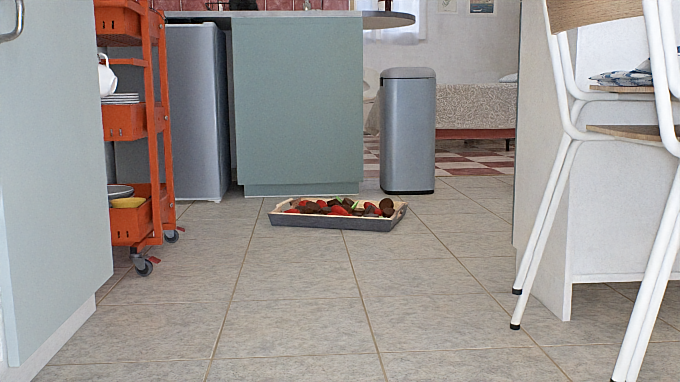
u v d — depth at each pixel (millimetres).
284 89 2888
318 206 2507
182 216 2583
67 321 1300
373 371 1144
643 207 1357
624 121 1322
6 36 913
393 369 1151
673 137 886
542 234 1297
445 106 4961
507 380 1103
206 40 2753
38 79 1066
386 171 3043
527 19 1548
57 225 1135
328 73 2889
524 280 1319
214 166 2848
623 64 1301
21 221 990
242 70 2861
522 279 1314
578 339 1279
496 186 3282
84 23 1302
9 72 959
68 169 1195
